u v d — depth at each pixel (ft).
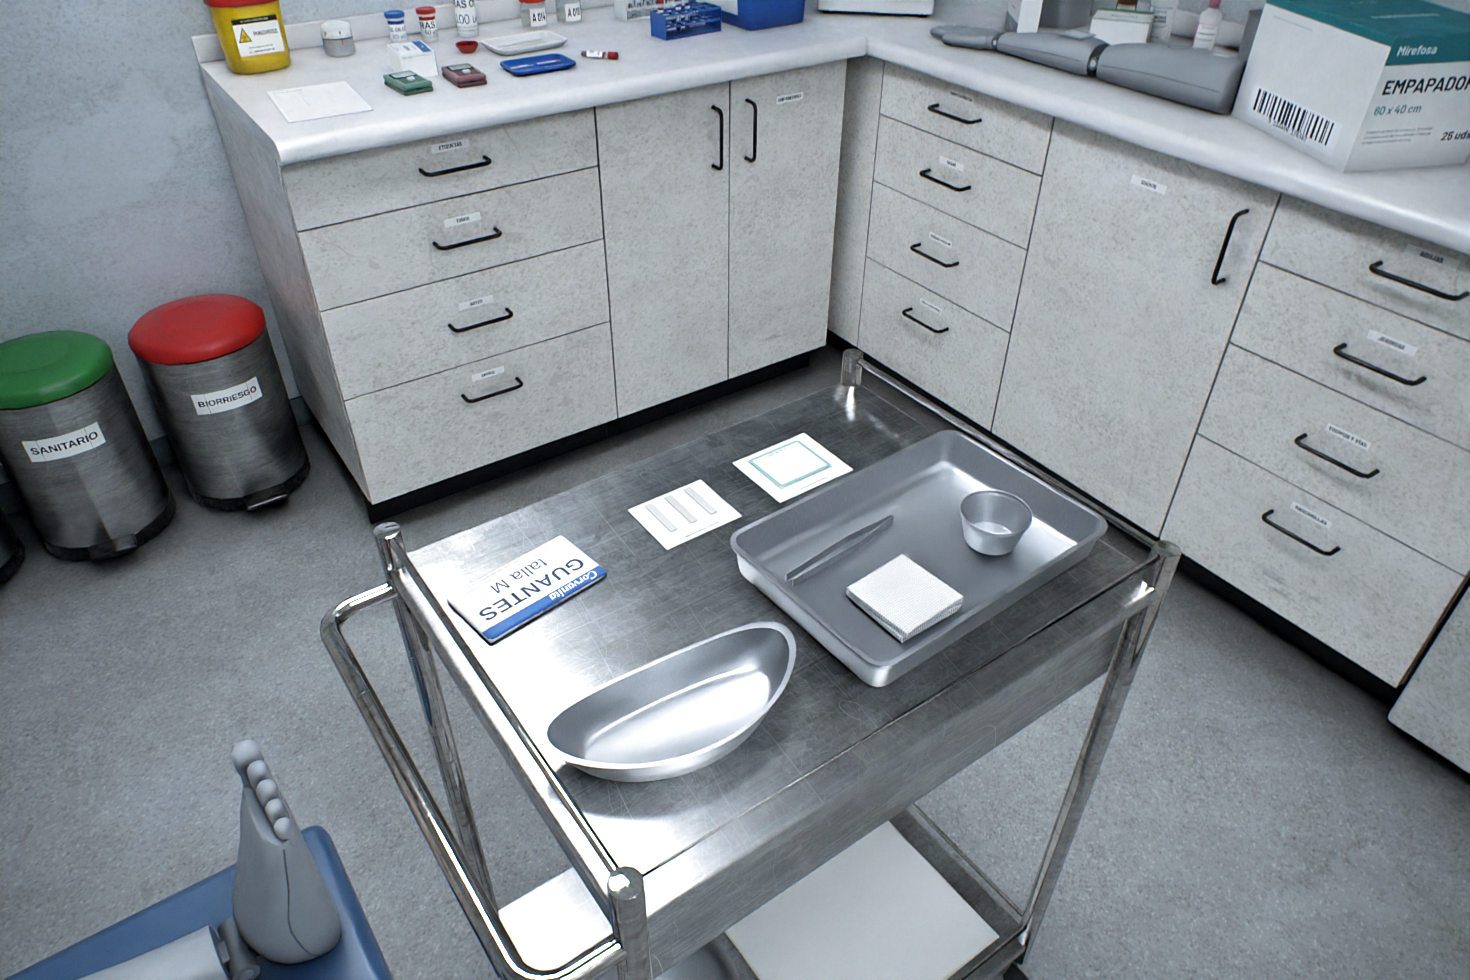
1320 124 5.225
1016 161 6.755
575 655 2.799
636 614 2.929
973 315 7.597
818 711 2.642
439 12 7.425
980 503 3.211
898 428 3.710
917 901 4.466
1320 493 5.757
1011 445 8.066
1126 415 6.720
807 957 4.260
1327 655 6.337
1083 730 5.950
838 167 7.992
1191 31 7.310
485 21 7.647
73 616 6.691
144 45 6.555
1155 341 6.330
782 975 4.199
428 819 2.457
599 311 7.384
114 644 6.488
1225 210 5.648
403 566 3.090
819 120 7.640
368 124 5.709
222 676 6.272
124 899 5.078
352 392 6.587
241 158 6.630
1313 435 5.672
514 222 6.623
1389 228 4.972
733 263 7.882
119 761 5.755
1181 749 5.841
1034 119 6.516
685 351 8.069
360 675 2.832
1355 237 5.119
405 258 6.321
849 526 3.249
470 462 7.420
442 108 5.949
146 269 7.248
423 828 2.451
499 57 6.871
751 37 7.333
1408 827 5.430
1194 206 5.796
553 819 2.382
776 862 2.550
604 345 7.572
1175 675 6.298
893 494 3.385
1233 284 5.761
